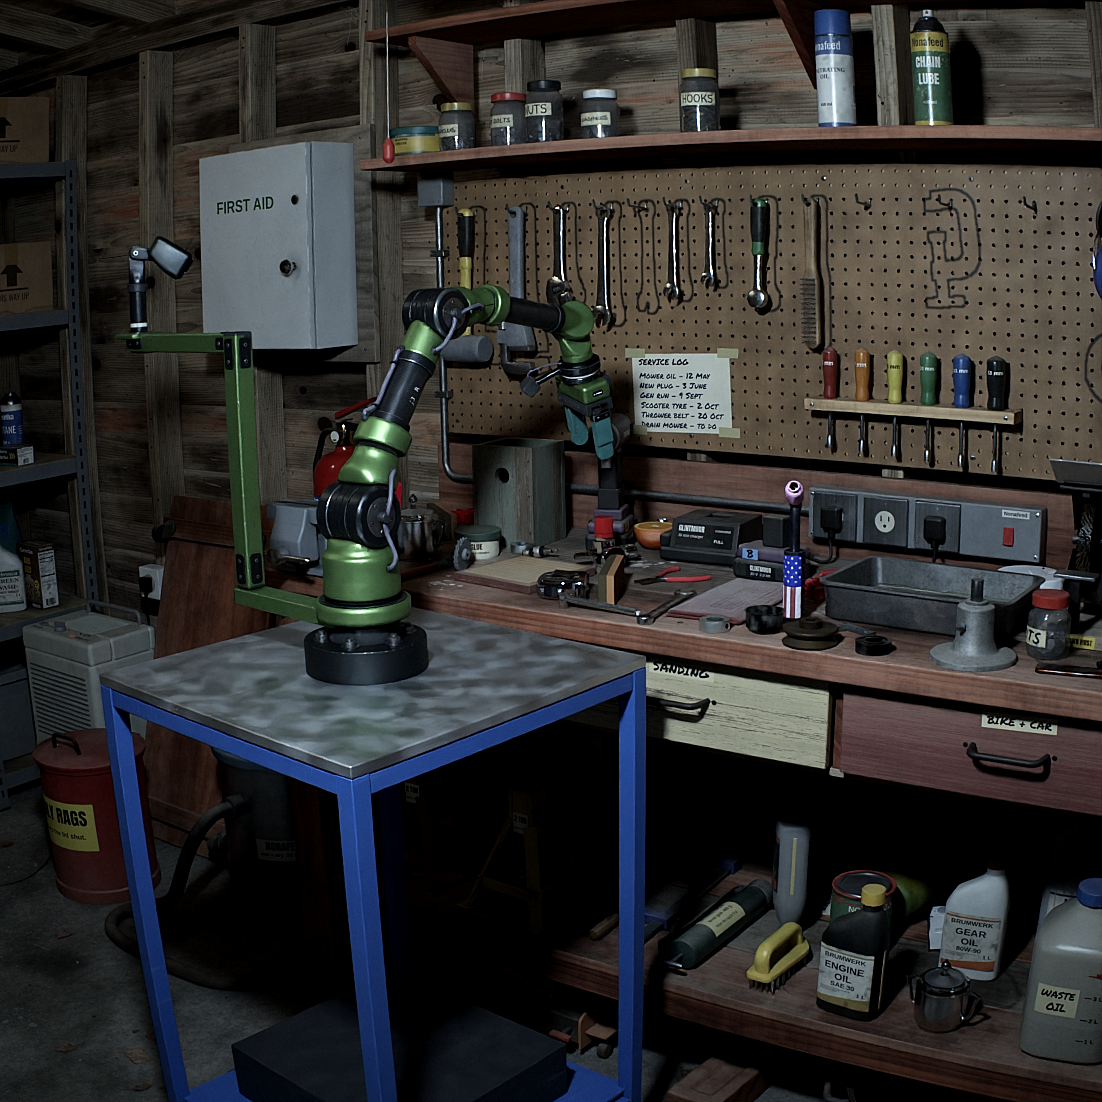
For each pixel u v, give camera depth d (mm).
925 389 2233
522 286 2679
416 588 2275
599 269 2565
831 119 2137
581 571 2227
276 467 3356
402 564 2457
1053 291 2107
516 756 2444
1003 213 2130
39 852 3302
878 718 1846
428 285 3024
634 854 1954
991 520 2214
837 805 2662
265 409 3302
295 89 3156
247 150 2915
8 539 3744
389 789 2297
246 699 1751
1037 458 2181
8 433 3700
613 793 2631
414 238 3021
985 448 2234
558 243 2610
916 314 2262
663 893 2496
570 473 2750
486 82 2829
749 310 2449
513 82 2678
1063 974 1776
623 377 2633
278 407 3338
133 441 3740
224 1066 2364
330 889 2614
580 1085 2069
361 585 1810
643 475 2652
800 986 2122
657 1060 2389
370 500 1798
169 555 3457
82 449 3699
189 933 2901
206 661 1924
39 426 4023
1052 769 1703
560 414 2734
